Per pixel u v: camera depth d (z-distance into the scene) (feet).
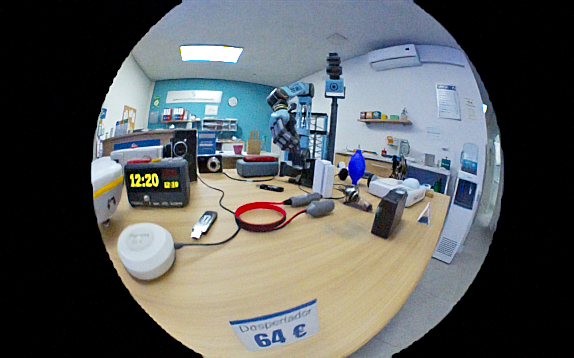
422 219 0.785
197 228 0.549
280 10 3.586
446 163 3.471
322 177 1.165
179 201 0.723
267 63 8.870
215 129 11.786
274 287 0.364
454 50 1.726
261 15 3.841
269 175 1.730
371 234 0.673
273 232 0.665
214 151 5.971
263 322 0.177
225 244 0.527
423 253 0.463
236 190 1.167
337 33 4.985
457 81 2.593
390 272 0.404
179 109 9.144
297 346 0.171
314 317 0.221
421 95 4.410
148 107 7.910
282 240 0.612
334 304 0.306
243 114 13.052
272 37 5.733
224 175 1.593
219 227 0.636
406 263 0.431
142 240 0.281
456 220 2.756
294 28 4.950
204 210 0.767
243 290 0.332
